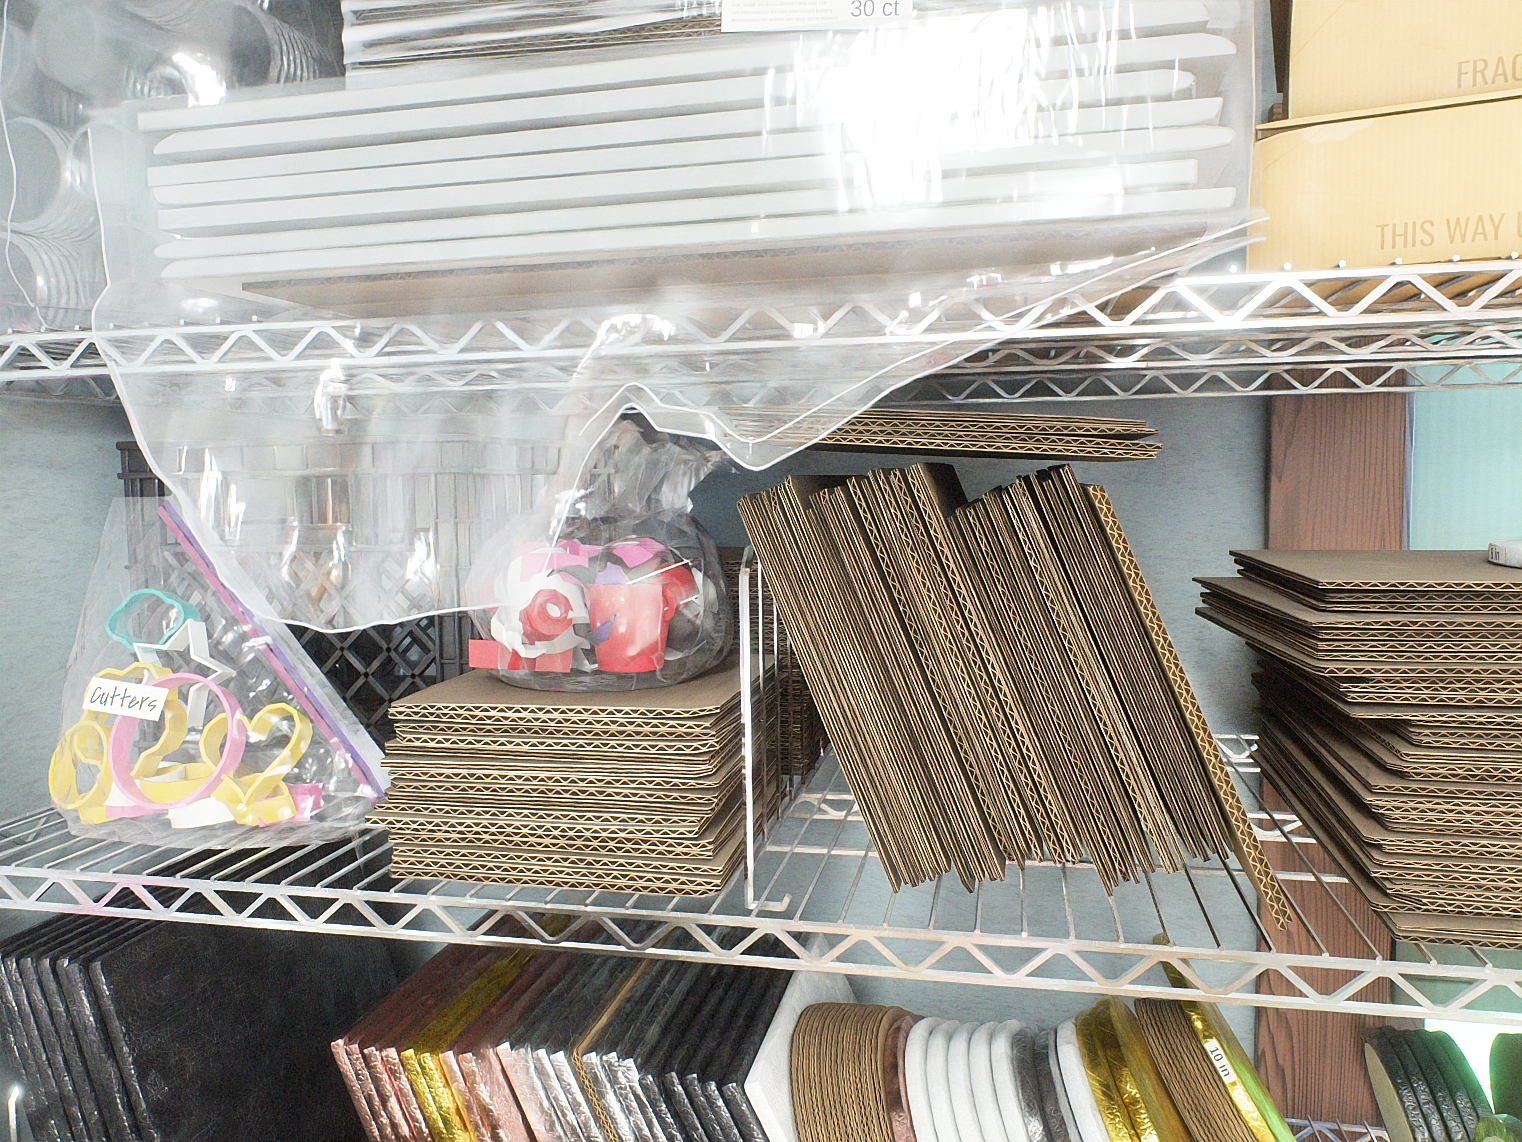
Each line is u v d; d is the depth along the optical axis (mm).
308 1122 923
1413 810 588
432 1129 770
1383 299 681
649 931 976
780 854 1221
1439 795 589
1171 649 616
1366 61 582
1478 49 563
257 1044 897
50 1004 793
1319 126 578
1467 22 563
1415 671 571
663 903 1254
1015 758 646
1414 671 571
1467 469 1091
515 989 861
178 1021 833
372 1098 777
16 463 900
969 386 1140
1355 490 1056
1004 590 657
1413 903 591
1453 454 1091
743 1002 850
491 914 1008
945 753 646
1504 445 1084
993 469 1142
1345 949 1090
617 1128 767
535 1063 776
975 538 680
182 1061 826
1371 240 572
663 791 673
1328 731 707
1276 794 1093
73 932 838
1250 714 1109
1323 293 654
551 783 686
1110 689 642
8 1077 894
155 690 783
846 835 1204
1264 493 1090
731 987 877
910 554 647
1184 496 1106
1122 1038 819
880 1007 870
